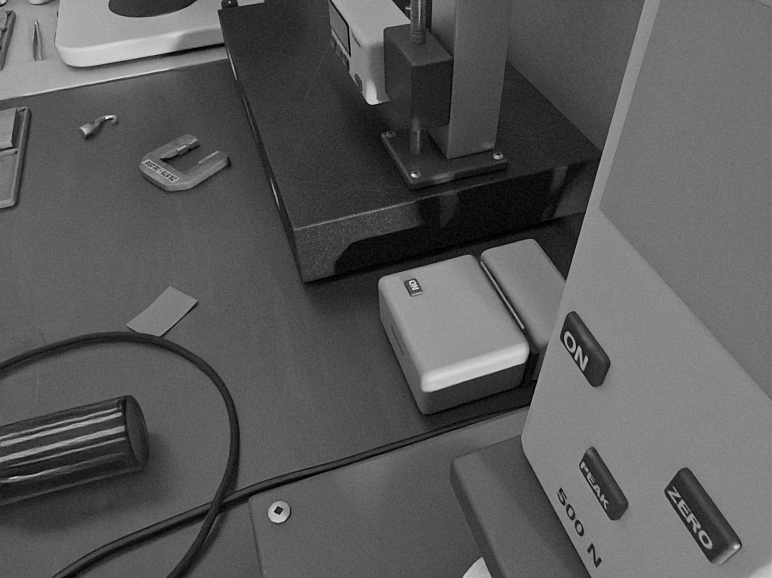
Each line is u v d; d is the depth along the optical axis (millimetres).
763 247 70
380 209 421
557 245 485
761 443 79
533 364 371
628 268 98
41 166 575
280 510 295
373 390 393
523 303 379
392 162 457
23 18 822
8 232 509
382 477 310
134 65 715
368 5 453
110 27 721
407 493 304
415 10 369
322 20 637
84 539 329
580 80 520
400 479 309
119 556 323
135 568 318
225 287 459
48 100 662
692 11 71
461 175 436
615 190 96
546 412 145
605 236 102
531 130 484
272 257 481
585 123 529
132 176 560
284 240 495
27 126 622
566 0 508
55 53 743
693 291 84
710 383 86
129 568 318
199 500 344
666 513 106
